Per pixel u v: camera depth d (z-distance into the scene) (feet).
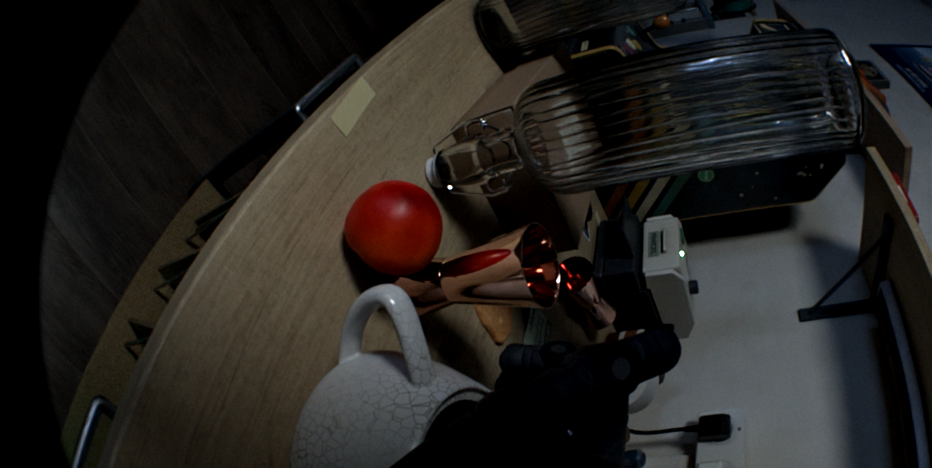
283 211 0.703
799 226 2.714
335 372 0.652
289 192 0.716
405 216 0.760
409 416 0.588
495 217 1.403
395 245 0.763
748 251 2.779
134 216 2.232
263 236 0.660
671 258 2.052
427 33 1.145
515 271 0.779
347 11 4.392
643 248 2.166
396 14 5.276
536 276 0.920
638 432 2.124
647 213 2.732
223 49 2.877
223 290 0.579
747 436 2.065
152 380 0.440
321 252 0.780
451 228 1.182
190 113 2.658
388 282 0.909
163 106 2.386
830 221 2.620
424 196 0.800
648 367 0.453
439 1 5.044
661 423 2.323
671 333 0.478
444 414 0.916
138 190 2.254
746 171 2.335
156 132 2.360
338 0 4.232
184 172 2.661
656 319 2.285
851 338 2.094
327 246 0.795
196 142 2.750
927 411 1.312
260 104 3.369
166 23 2.207
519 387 0.419
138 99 2.134
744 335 2.430
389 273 0.803
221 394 0.550
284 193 0.706
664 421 2.323
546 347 0.584
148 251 2.359
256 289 0.640
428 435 0.917
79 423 1.391
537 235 0.886
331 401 0.598
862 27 4.068
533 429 0.381
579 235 1.457
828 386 2.008
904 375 1.493
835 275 2.373
